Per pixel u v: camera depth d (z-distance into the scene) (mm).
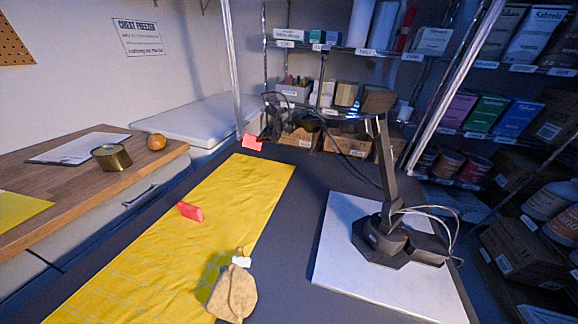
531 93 1429
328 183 913
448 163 1417
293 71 1805
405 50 1487
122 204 764
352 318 472
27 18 787
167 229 637
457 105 1189
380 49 1190
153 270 527
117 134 999
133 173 758
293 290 514
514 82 1420
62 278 495
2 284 507
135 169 779
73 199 626
